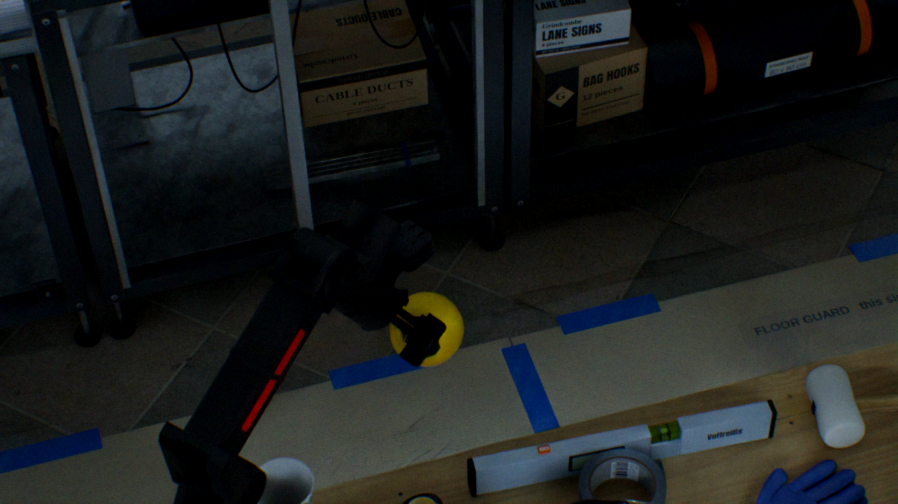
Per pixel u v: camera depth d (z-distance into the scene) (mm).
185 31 3413
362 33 3683
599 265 3619
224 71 3807
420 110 3716
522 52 3283
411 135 3667
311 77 3601
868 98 3925
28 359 3490
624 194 3749
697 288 3574
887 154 3810
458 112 3721
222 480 1874
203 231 3502
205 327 3533
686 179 3774
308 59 3636
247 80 3787
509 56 3300
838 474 2345
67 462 3322
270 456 3320
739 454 2382
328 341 3503
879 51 3796
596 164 3809
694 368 3436
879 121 3720
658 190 3754
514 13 3209
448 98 3750
